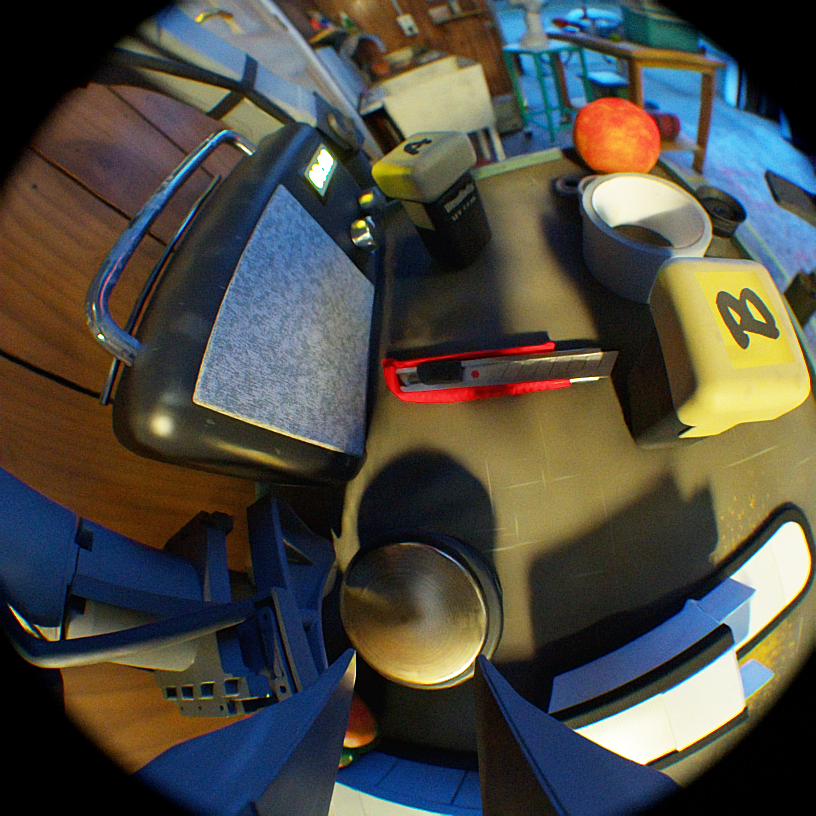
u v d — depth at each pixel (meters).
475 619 0.115
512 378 0.177
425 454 0.194
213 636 0.075
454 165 0.149
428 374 0.199
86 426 0.125
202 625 0.065
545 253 0.203
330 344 0.164
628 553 0.125
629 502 0.134
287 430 0.126
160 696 0.095
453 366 0.193
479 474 0.175
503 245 0.221
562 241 0.200
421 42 1.193
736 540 0.094
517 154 1.637
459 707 0.126
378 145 1.108
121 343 0.085
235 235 0.109
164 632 0.053
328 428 0.153
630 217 0.172
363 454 0.188
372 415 0.221
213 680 0.063
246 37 0.270
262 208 0.121
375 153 1.015
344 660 0.070
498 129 1.736
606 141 0.152
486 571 0.127
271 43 0.361
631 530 0.128
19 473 0.070
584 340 0.172
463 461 0.182
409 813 0.058
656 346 0.097
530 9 0.609
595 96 1.161
